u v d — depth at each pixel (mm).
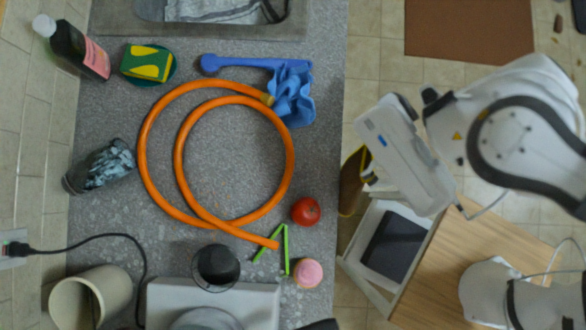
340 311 1620
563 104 354
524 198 1637
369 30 1666
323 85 737
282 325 720
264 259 725
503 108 315
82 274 619
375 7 1670
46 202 657
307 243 726
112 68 739
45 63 619
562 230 1631
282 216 728
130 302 722
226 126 735
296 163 732
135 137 734
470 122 421
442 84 1656
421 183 520
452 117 437
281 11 881
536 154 289
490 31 1660
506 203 1636
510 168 307
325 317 721
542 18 1669
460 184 1640
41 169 636
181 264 725
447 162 1643
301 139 734
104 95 737
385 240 1381
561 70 347
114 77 739
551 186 284
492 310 706
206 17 890
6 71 518
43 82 619
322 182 730
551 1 1673
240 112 736
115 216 728
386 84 1656
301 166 732
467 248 832
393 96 498
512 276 724
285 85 687
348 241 1631
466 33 1659
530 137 292
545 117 290
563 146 277
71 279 584
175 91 720
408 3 1664
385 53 1662
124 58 691
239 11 902
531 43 1658
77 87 735
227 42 741
